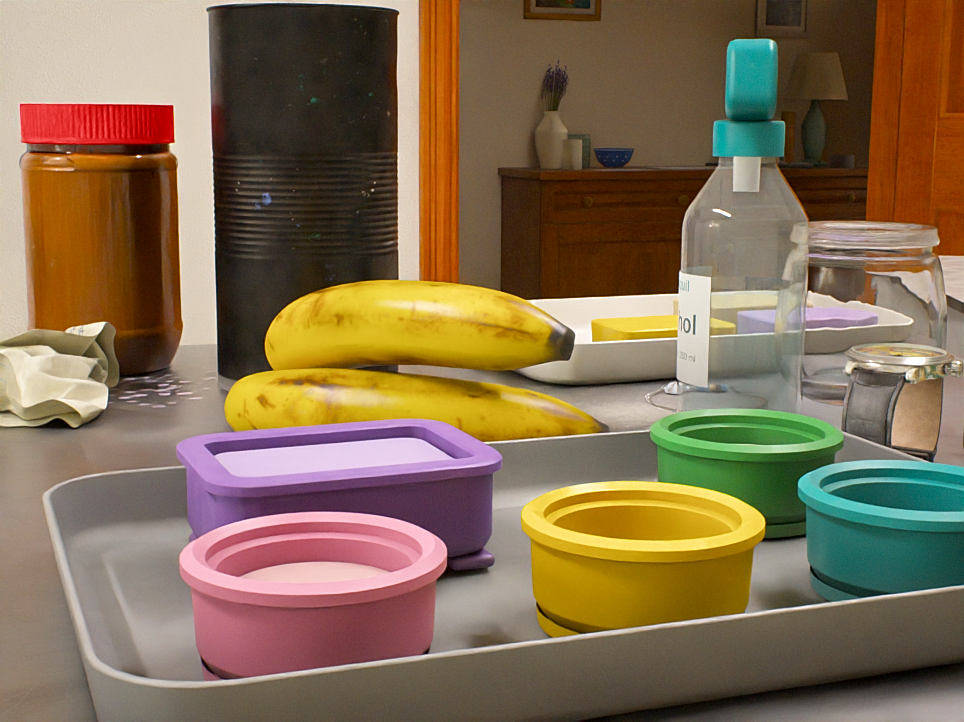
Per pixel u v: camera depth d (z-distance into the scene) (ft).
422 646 1.188
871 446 1.778
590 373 2.569
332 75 2.380
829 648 1.202
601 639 1.117
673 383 2.516
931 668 1.270
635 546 1.226
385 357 1.958
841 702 1.195
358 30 2.393
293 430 1.603
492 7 16.800
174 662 1.252
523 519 1.315
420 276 8.519
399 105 8.333
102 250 2.575
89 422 2.258
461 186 17.022
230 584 1.122
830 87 17.486
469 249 17.185
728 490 1.605
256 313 2.451
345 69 2.389
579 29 17.221
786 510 1.608
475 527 1.479
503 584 1.465
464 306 1.870
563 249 16.204
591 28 17.272
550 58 17.152
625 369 2.592
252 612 1.124
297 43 2.359
